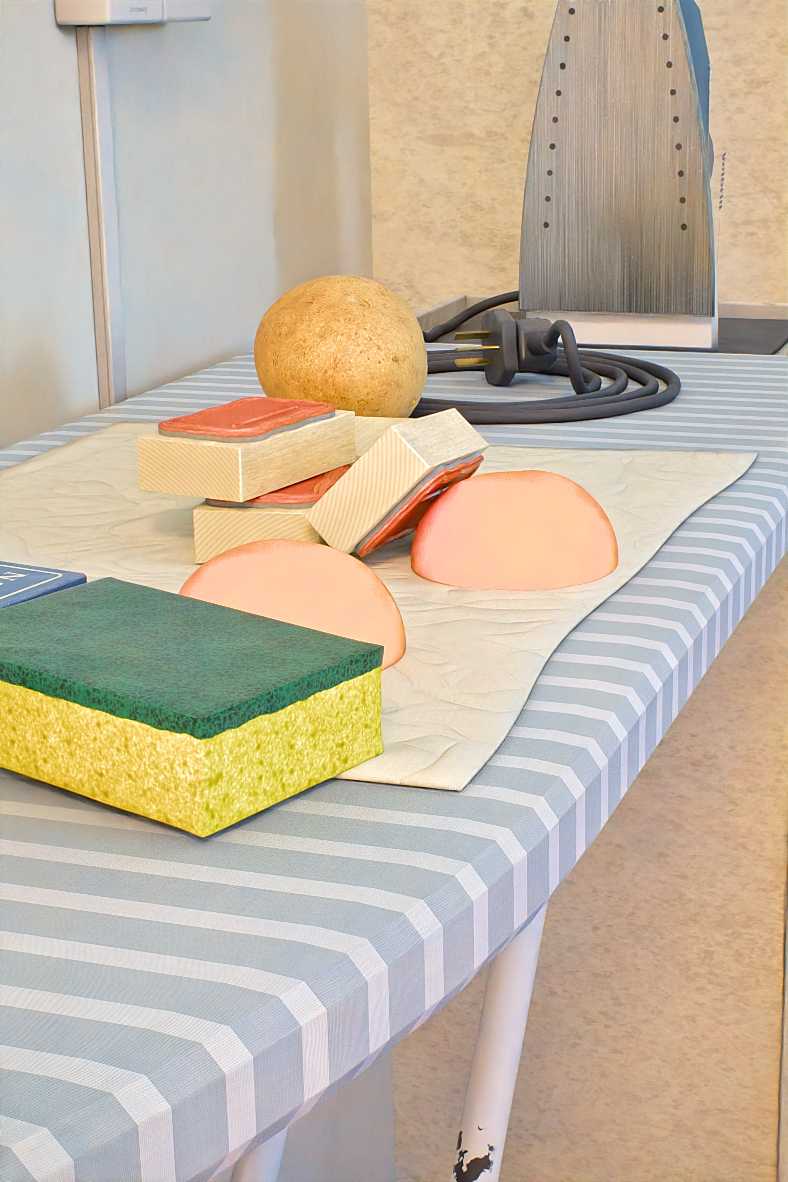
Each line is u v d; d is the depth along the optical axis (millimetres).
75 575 618
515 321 1025
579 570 674
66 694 491
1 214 972
